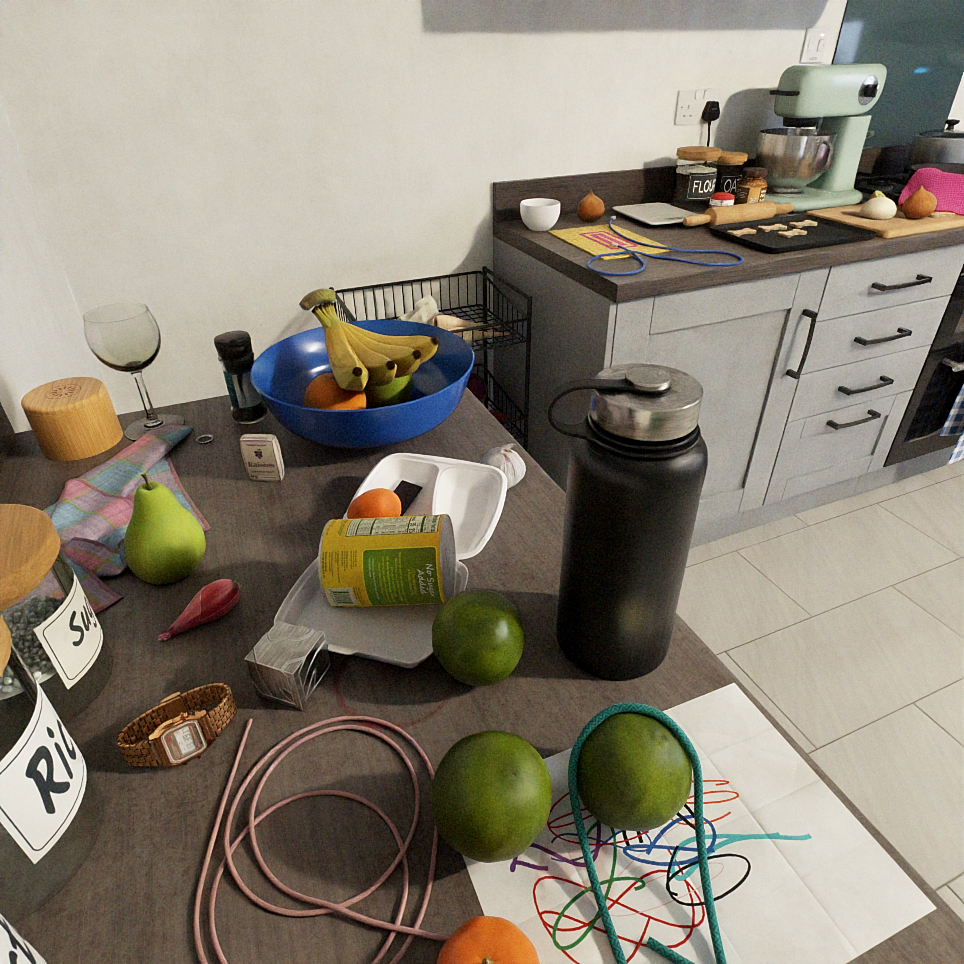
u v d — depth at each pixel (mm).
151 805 421
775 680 1594
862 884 376
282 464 729
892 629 1726
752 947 350
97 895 376
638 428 387
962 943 351
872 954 347
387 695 489
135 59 1305
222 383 1709
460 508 664
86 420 761
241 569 609
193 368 1660
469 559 617
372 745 454
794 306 1558
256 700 487
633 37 1672
